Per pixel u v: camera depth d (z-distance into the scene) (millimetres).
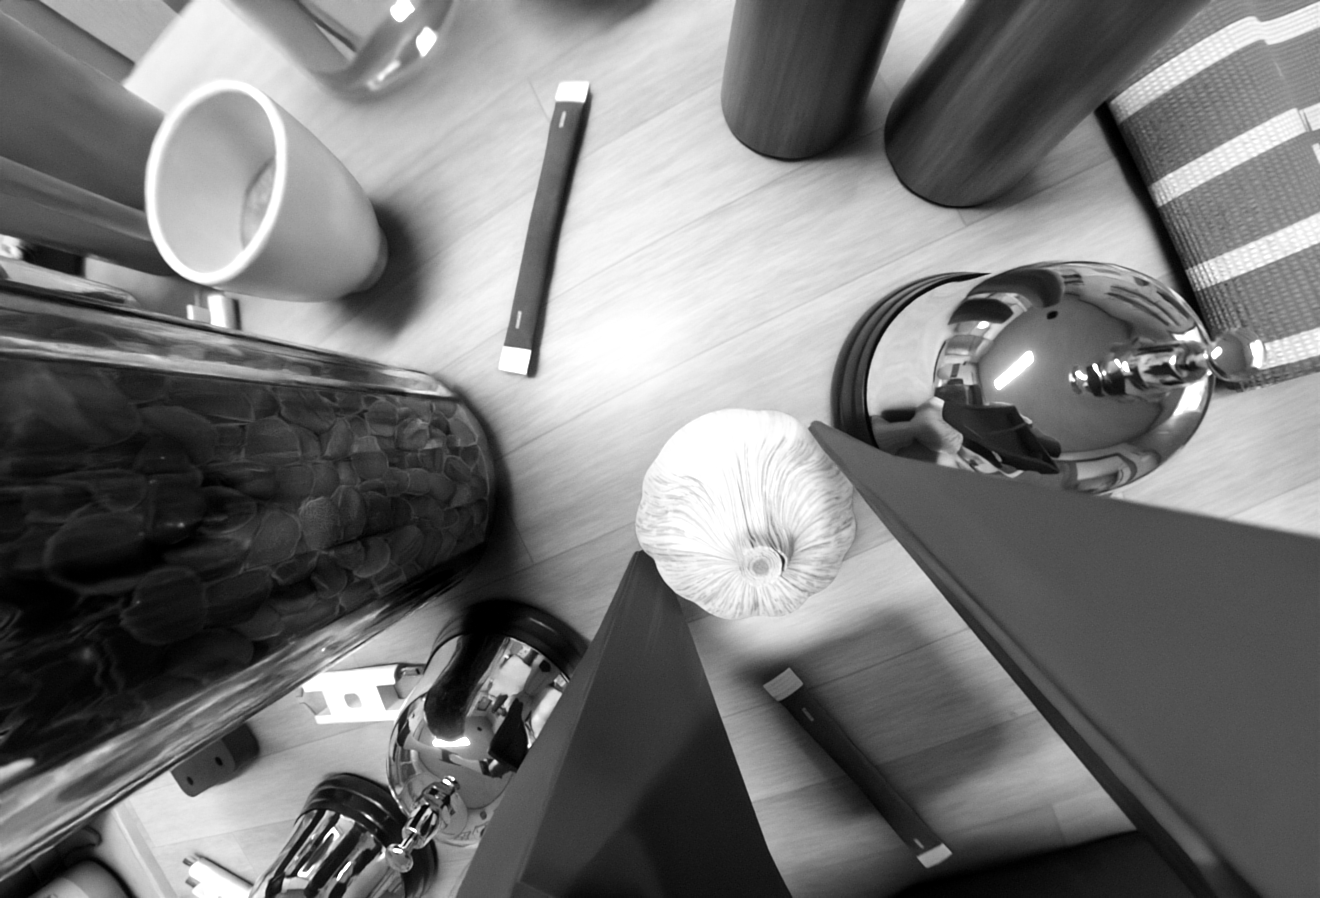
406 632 138
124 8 731
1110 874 95
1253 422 89
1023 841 109
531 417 122
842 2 62
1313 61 76
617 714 62
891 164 98
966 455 69
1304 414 87
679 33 104
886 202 100
